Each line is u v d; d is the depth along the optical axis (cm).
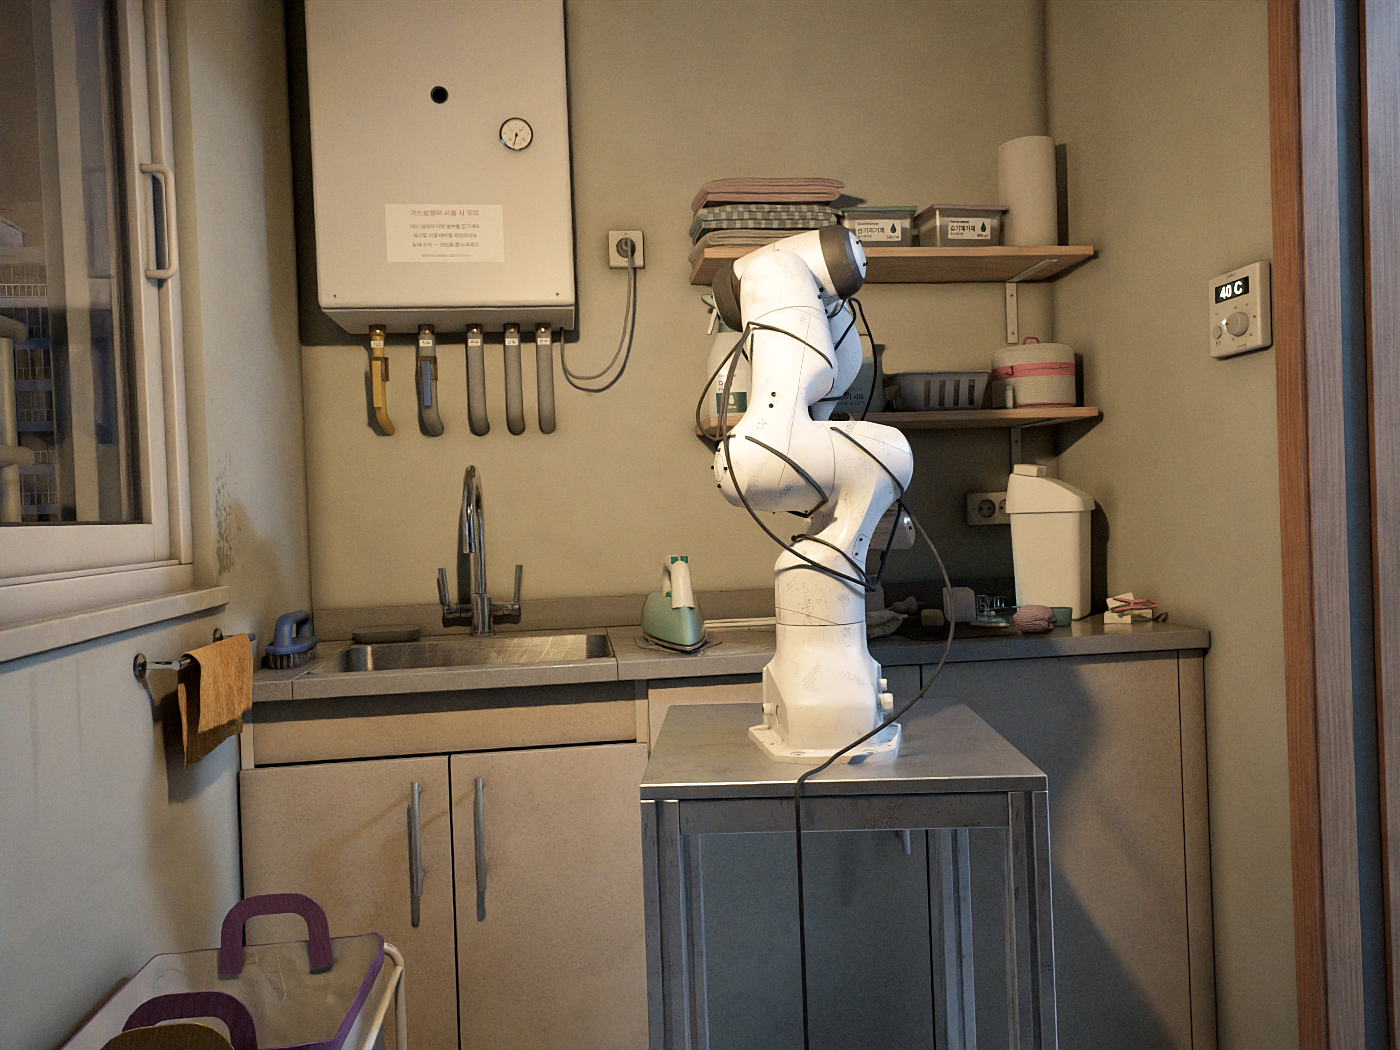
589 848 160.6
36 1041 96.4
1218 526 168.3
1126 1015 172.0
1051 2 217.6
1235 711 165.9
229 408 157.6
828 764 110.5
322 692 153.4
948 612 193.8
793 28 214.3
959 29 218.8
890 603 216.5
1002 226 208.6
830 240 139.1
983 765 110.3
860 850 166.1
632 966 161.6
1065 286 215.7
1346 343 148.7
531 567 208.5
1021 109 220.7
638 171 210.5
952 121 218.8
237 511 159.4
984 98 219.6
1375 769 149.8
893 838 166.8
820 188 197.1
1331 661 147.6
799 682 119.2
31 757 97.0
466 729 160.0
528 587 208.4
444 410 206.0
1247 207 158.5
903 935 167.1
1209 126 166.9
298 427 197.8
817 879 165.3
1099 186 200.9
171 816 129.4
